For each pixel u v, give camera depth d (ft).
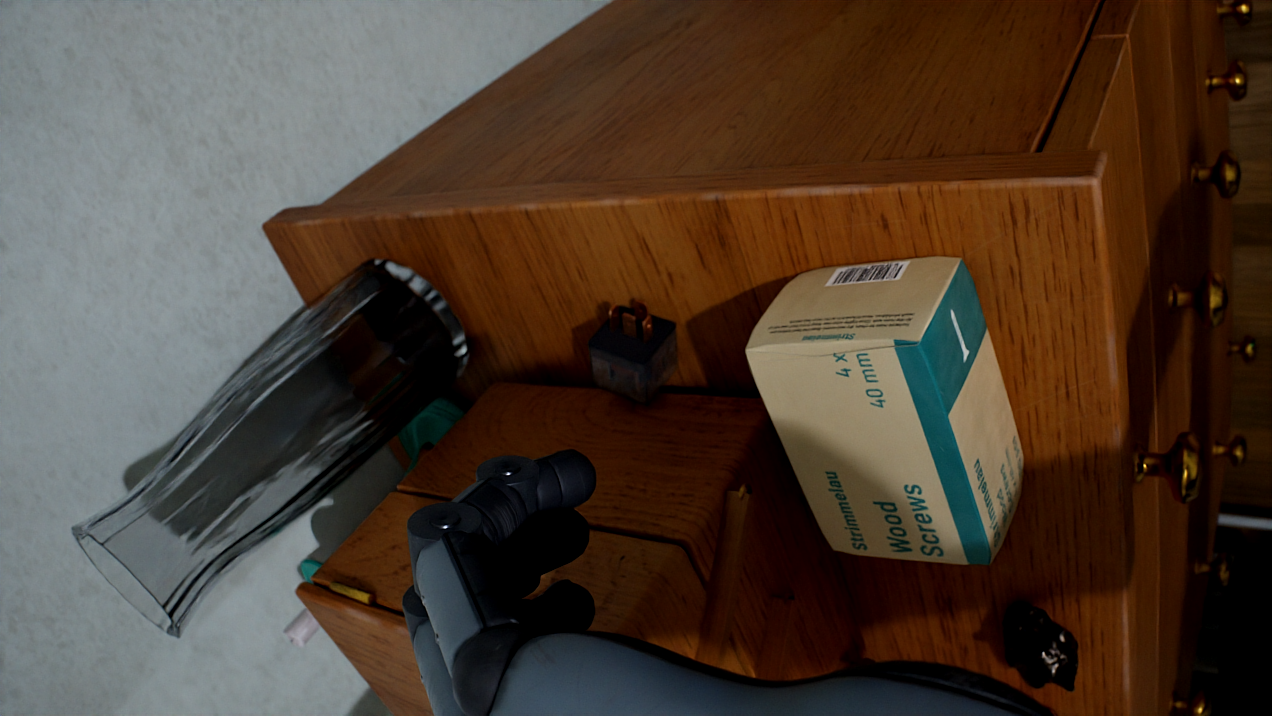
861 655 1.493
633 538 1.134
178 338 1.719
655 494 1.189
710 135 1.453
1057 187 0.923
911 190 1.017
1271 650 3.843
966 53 1.395
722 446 1.221
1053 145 1.074
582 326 1.454
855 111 1.343
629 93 1.789
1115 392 1.032
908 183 1.019
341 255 1.693
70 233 1.541
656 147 1.488
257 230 1.848
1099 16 1.366
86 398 1.577
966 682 0.429
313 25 1.924
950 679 0.431
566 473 0.758
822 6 1.866
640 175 1.410
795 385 1.054
